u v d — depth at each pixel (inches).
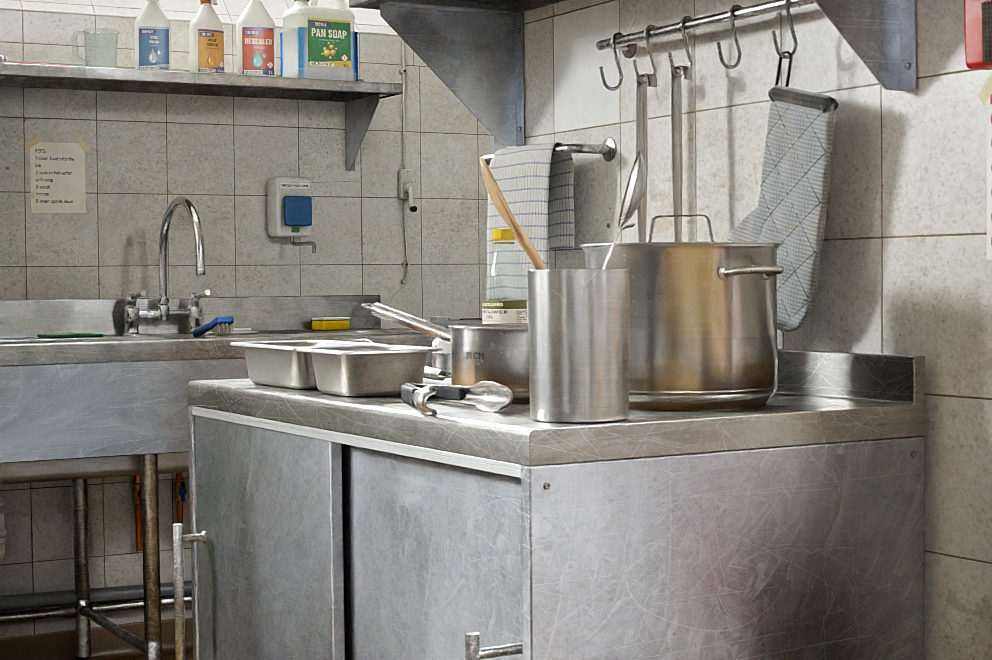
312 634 90.31
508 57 114.93
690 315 77.33
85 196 176.90
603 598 71.60
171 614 182.98
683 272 77.29
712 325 77.45
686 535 73.75
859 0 81.15
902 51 82.43
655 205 101.52
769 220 88.12
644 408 78.68
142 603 177.94
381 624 84.89
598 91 106.62
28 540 174.85
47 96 174.72
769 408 79.11
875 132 84.56
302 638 91.54
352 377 89.20
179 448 153.44
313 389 96.18
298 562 91.73
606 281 71.85
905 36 82.21
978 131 78.42
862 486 78.92
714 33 95.94
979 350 78.76
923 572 81.06
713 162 96.38
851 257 86.38
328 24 182.46
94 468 153.41
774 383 80.23
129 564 180.46
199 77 172.41
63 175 175.70
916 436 80.70
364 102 187.38
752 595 75.72
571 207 106.61
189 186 182.85
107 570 179.24
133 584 180.73
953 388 80.30
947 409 80.67
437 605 79.46
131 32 179.10
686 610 73.86
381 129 194.43
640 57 102.47
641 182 74.92
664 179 100.63
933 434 81.54
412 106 196.39
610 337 72.08
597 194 107.04
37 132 174.29
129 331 175.29
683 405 77.89
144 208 180.34
